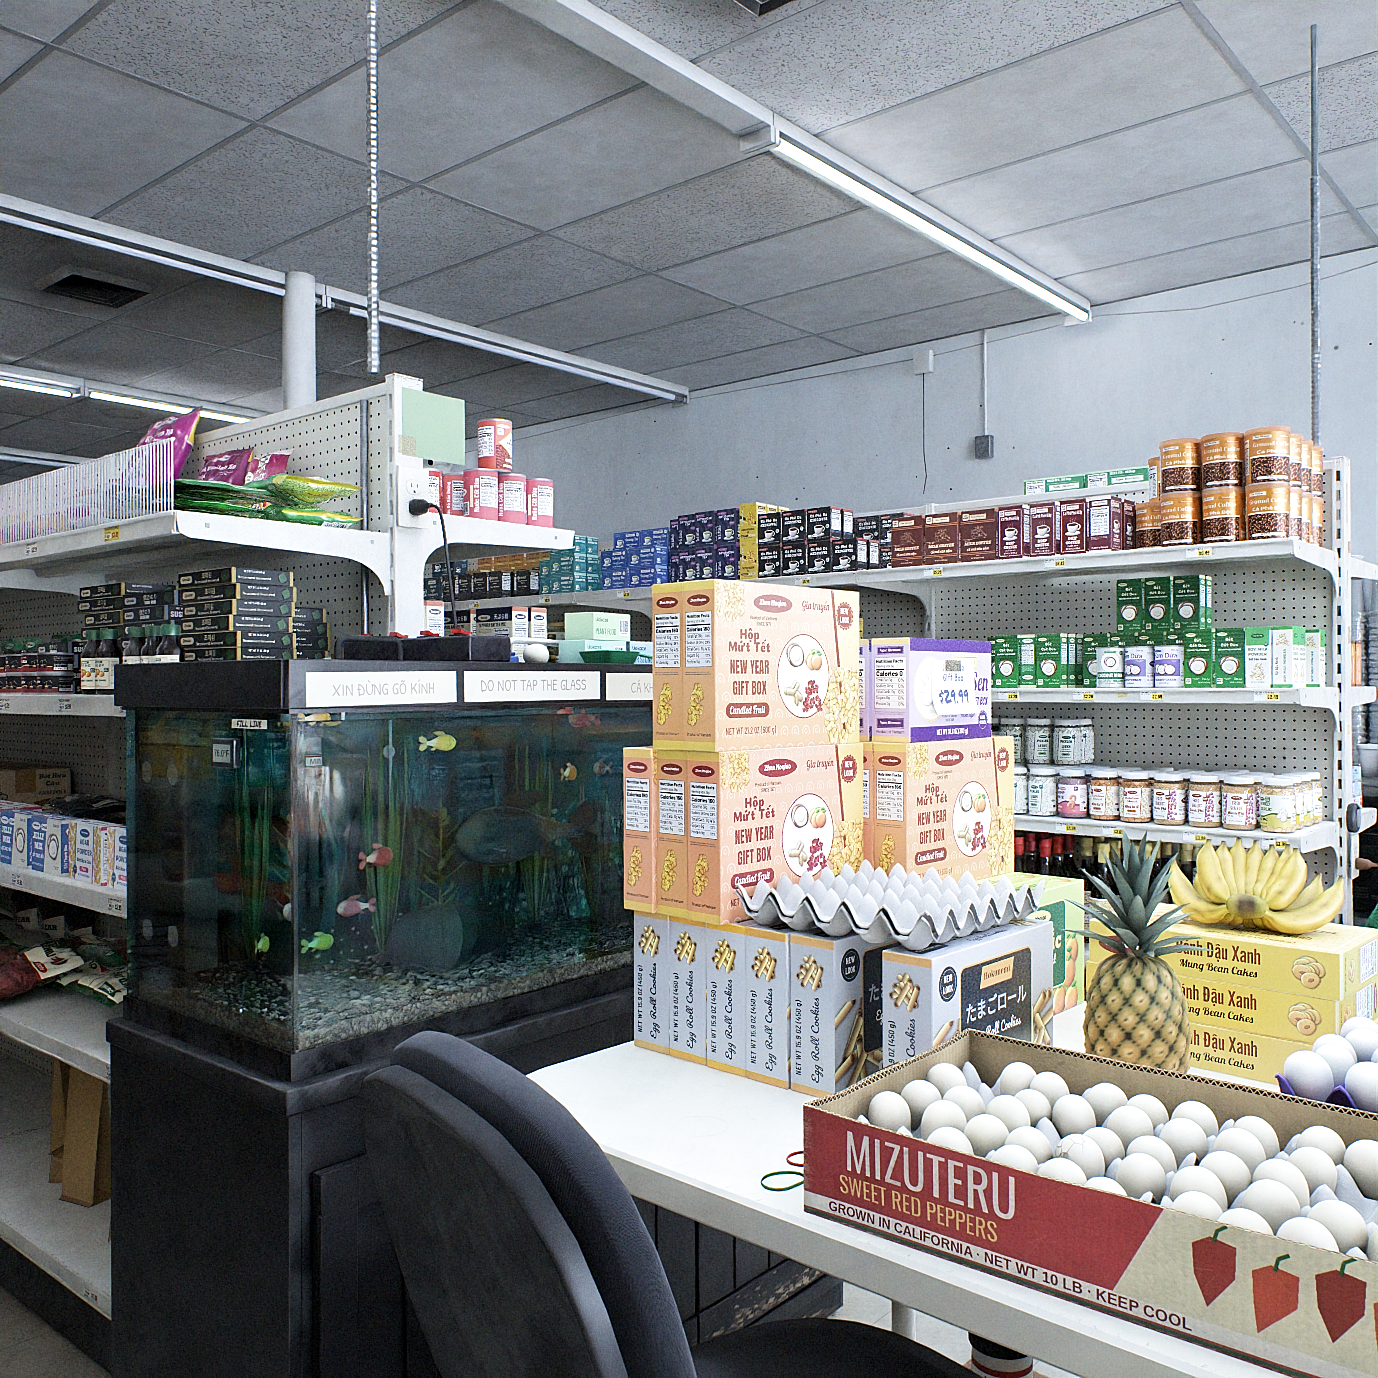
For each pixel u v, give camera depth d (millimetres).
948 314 5781
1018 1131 1151
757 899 1630
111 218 4552
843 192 4344
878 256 4995
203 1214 1660
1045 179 4239
